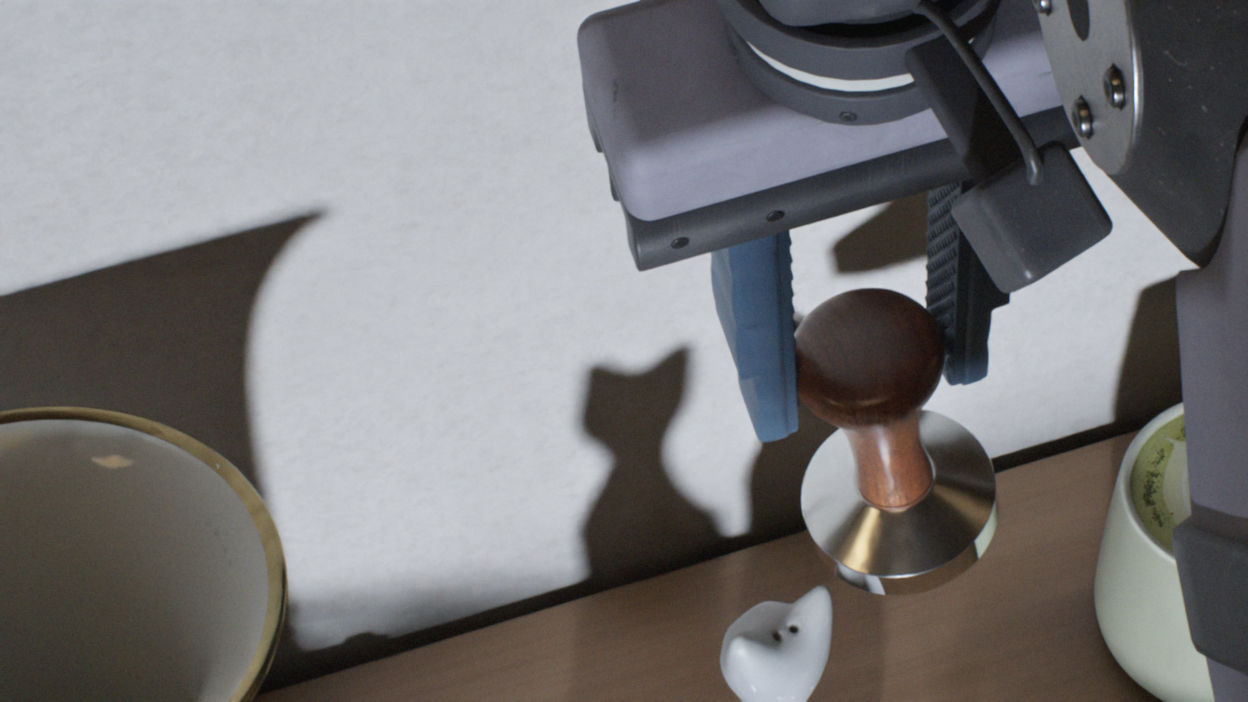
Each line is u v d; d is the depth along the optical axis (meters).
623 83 0.728
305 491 1.009
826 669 1.047
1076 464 1.102
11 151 0.877
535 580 1.075
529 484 1.041
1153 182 0.341
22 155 0.880
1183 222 0.343
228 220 0.920
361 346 0.973
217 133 0.896
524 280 0.975
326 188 0.924
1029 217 0.658
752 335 0.819
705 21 0.735
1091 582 1.064
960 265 0.821
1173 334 1.093
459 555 1.054
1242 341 0.333
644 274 0.990
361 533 1.031
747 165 0.729
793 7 0.674
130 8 0.857
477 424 1.013
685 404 1.038
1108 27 0.337
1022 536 1.081
